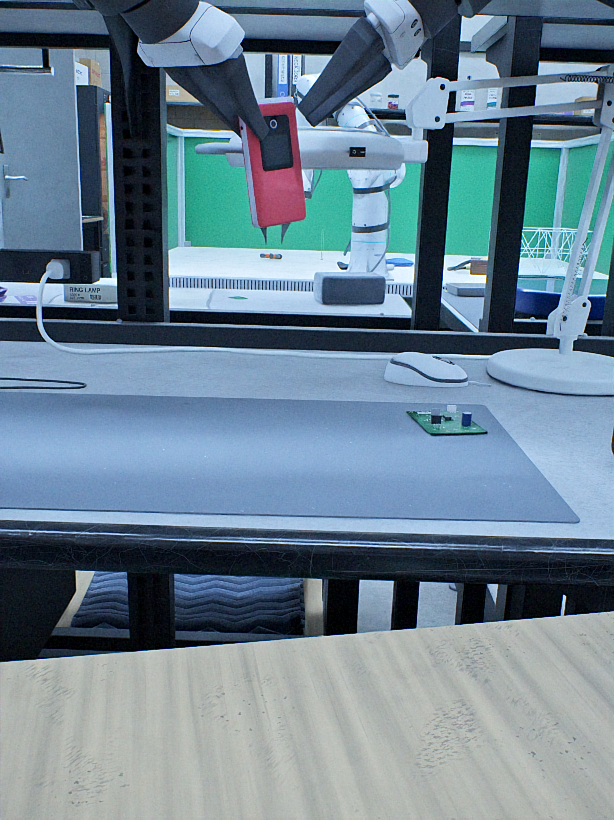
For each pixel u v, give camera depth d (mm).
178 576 1820
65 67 4441
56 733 342
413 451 748
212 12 596
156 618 1415
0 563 565
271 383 997
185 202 3989
